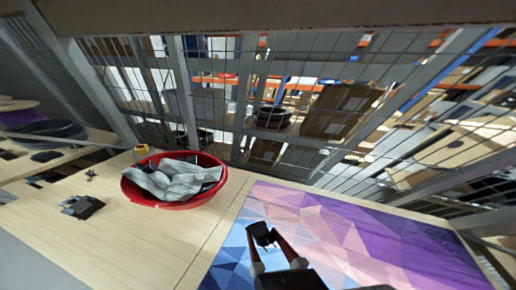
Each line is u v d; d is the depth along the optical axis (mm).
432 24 215
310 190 625
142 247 418
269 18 269
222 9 282
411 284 363
